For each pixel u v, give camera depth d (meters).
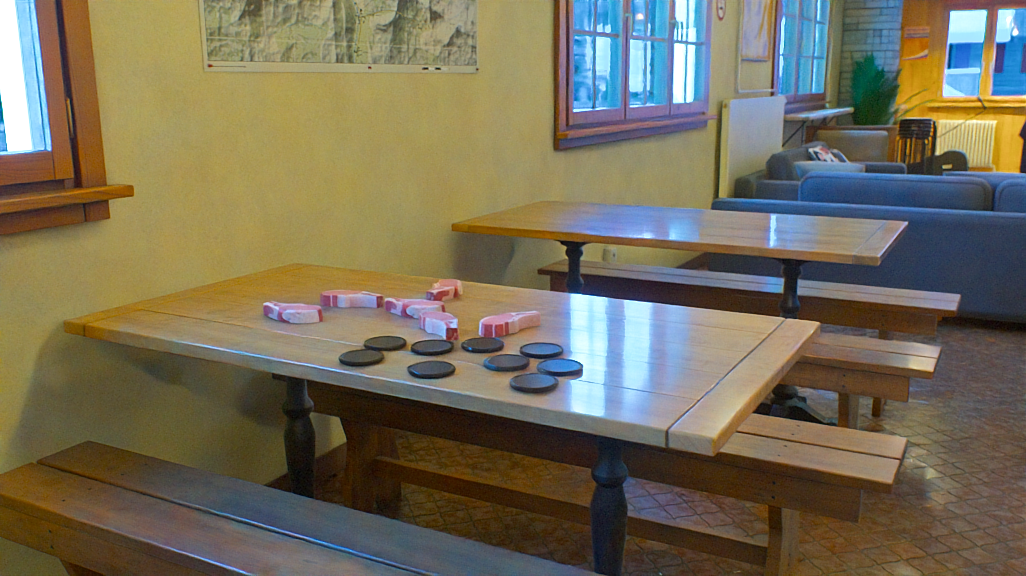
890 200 4.930
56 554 1.835
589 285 3.986
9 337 2.023
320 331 1.965
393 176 3.193
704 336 1.904
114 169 2.214
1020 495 2.861
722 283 3.764
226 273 2.561
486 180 3.746
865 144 8.438
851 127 8.542
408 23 3.177
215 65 2.452
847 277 4.953
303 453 2.294
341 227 2.975
